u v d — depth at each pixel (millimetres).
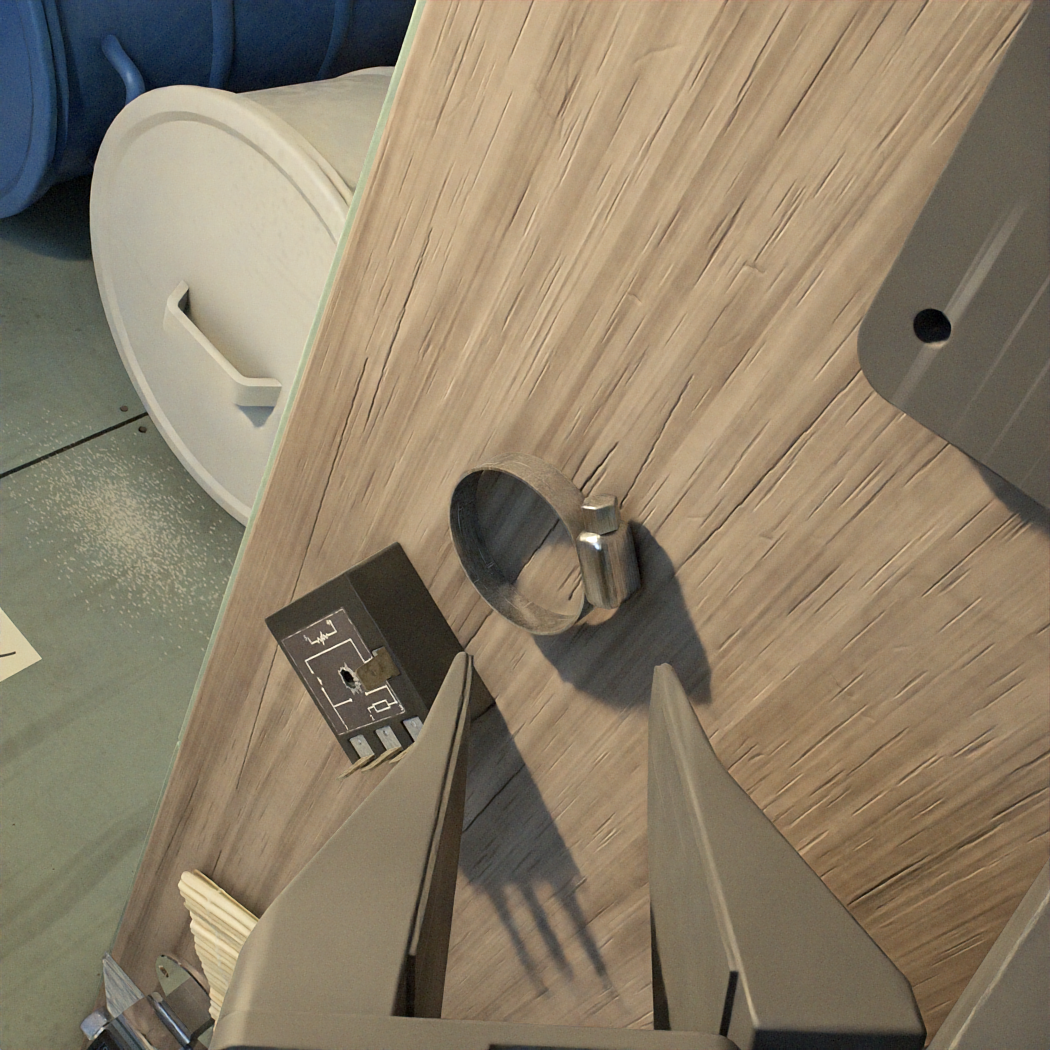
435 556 307
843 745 244
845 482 216
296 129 860
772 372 216
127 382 1183
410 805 169
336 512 328
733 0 191
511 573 290
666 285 223
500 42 224
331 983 139
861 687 234
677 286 222
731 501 235
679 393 232
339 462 317
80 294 1227
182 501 1126
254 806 451
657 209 217
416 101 244
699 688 264
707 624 254
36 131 1020
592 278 234
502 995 387
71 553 1052
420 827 165
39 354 1164
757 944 149
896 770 237
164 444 1156
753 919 153
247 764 438
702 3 194
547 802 322
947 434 187
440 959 182
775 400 218
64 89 1004
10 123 1044
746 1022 141
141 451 1142
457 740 184
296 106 889
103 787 943
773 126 195
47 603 1016
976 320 176
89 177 1330
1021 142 162
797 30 186
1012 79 159
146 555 1078
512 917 361
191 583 1078
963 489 201
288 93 915
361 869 157
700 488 239
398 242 266
